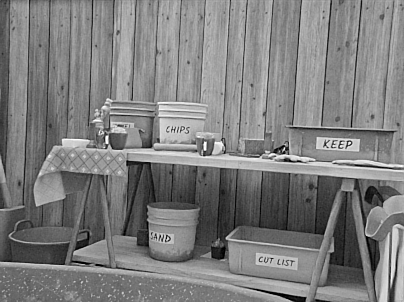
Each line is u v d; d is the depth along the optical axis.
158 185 2.762
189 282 0.698
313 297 1.867
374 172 1.751
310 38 2.474
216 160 1.940
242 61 2.589
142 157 2.045
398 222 1.496
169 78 2.726
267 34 2.545
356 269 2.268
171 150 2.241
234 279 2.007
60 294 0.719
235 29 2.598
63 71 2.947
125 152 2.066
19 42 3.041
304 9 2.480
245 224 2.603
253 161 1.891
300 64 2.491
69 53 2.931
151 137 2.545
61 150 2.165
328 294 1.889
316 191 2.480
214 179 2.653
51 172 2.199
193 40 2.676
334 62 2.440
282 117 2.527
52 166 2.156
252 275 2.046
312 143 2.084
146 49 2.768
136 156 2.054
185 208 2.394
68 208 2.958
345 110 2.427
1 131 3.101
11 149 3.079
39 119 3.009
